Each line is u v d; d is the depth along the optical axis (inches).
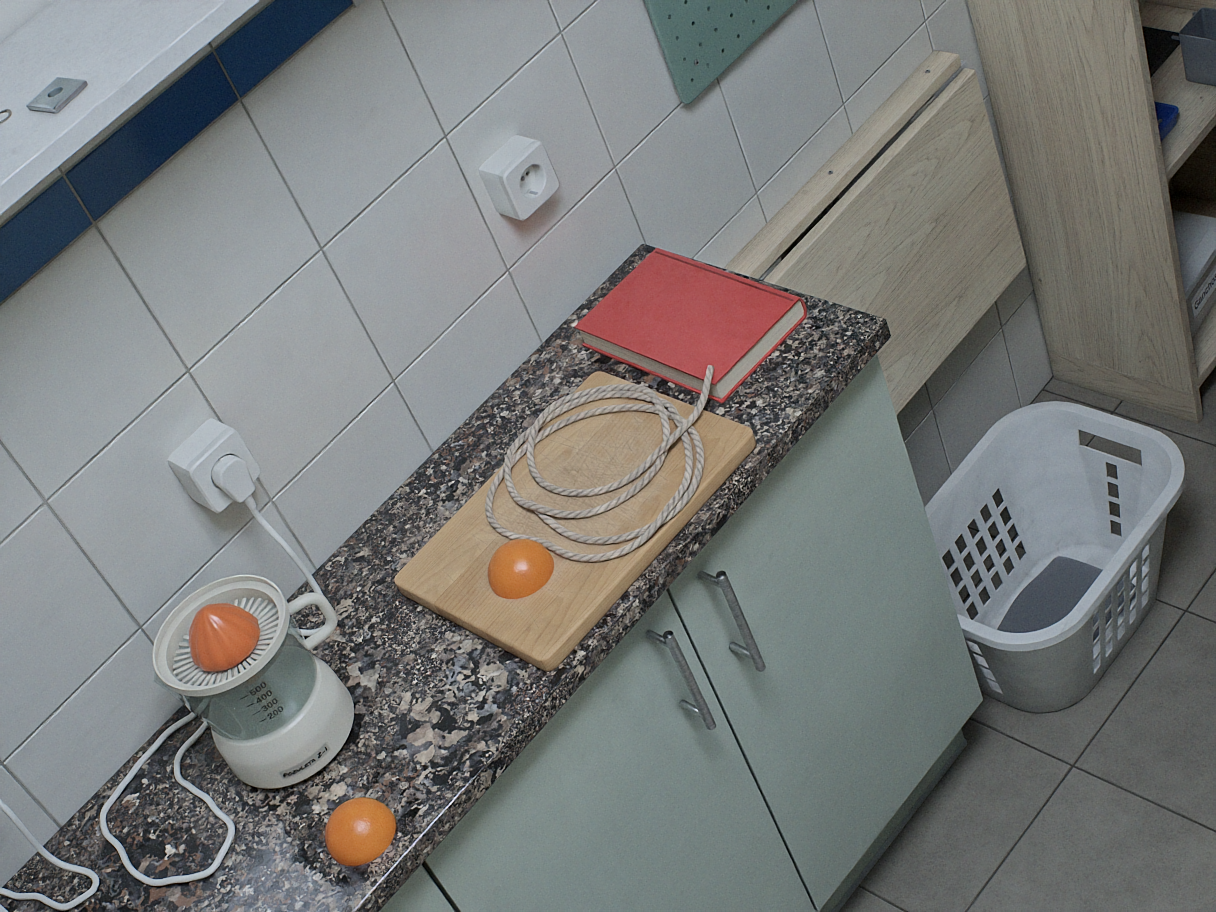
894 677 97.68
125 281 74.42
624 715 82.11
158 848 77.09
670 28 91.24
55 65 64.33
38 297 71.82
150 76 62.32
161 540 79.46
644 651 81.78
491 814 77.64
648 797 85.21
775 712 90.61
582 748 80.68
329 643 82.28
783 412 83.22
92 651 78.56
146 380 76.53
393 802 74.79
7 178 59.71
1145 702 109.00
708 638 84.87
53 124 61.24
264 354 80.49
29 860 78.95
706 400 83.54
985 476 113.30
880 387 88.78
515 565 78.92
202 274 76.97
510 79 85.94
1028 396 128.04
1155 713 108.26
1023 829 105.79
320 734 76.10
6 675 75.81
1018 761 109.03
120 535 77.87
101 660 79.04
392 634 81.42
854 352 84.47
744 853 92.40
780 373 85.06
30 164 60.12
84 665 78.48
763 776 91.54
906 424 118.14
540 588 79.22
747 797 91.08
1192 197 132.54
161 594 80.30
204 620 73.36
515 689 76.92
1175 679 109.42
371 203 82.33
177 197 75.00
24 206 70.31
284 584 85.15
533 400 89.31
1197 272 120.33
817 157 103.73
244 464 78.39
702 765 87.53
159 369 76.83
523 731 75.66
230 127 75.81
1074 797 106.15
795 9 98.69
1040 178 115.88
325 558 86.48
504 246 88.75
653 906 88.11
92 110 61.16
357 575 84.76
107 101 61.45
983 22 109.55
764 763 91.26
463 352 88.89
